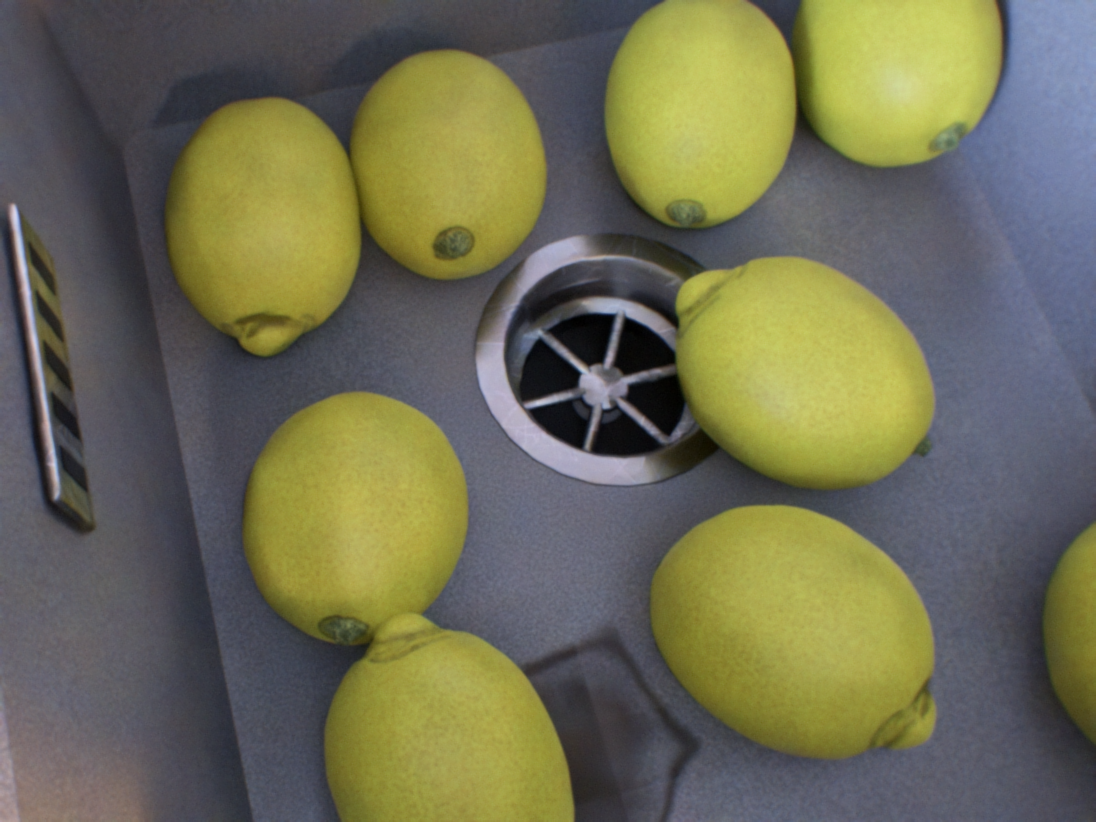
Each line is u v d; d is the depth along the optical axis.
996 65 0.376
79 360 0.287
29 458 0.224
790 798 0.351
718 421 0.349
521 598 0.373
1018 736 0.357
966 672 0.364
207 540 0.376
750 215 0.424
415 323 0.409
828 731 0.298
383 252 0.419
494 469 0.389
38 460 0.229
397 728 0.287
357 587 0.304
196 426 0.391
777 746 0.312
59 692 0.206
